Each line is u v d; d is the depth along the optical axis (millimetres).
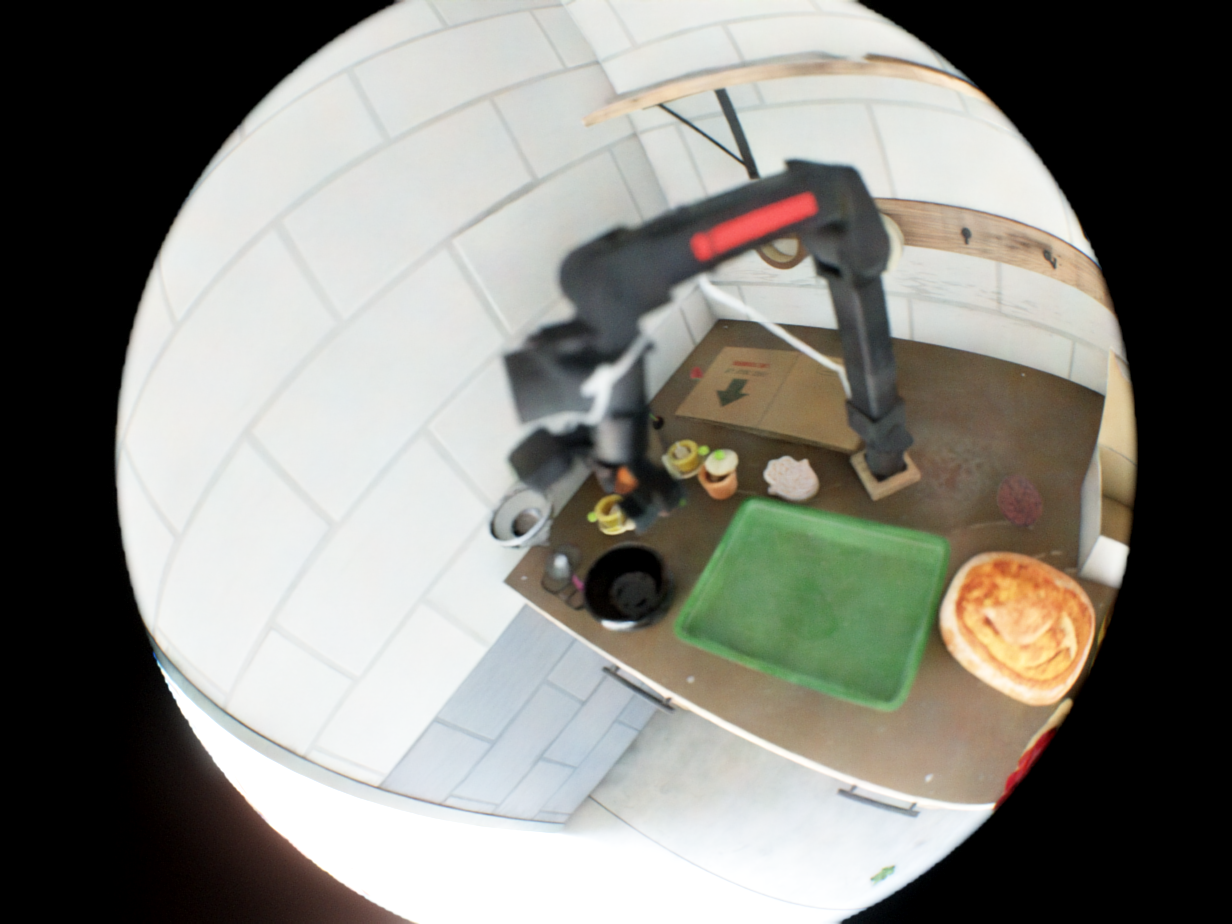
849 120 528
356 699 614
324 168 415
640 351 366
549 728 1004
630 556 659
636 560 661
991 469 539
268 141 313
